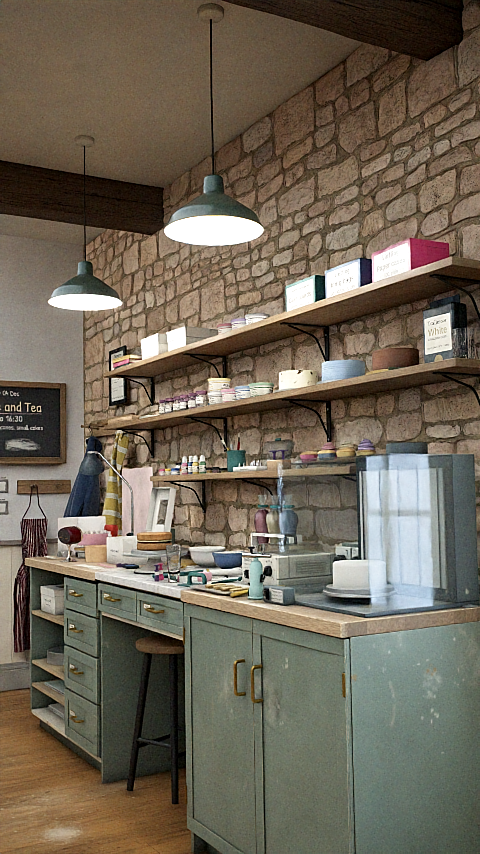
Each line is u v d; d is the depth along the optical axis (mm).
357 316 3333
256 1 2664
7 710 5052
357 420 3376
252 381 4070
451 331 2742
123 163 4572
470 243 2873
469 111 2884
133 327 5299
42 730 4615
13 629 5580
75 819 3354
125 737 3824
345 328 3445
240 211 2943
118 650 3834
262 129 4019
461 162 2911
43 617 4525
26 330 5830
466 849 2428
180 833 3200
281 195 3882
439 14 2865
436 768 2393
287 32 3286
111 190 4798
